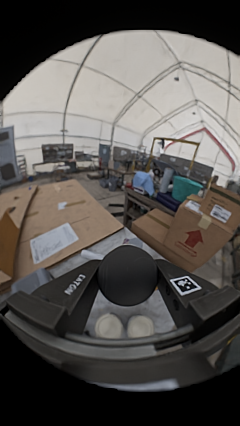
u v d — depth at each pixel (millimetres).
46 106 1844
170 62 1454
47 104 1792
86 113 3755
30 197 585
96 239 515
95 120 4531
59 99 1989
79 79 1519
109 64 1297
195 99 3914
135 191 1291
